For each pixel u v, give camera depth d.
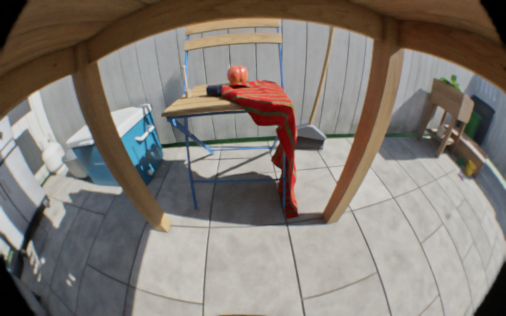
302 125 0.917
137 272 0.377
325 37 0.695
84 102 0.211
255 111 0.362
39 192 0.353
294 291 0.368
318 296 0.340
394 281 0.290
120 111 0.749
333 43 0.713
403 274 0.294
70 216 0.477
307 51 0.752
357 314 0.245
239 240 0.539
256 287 0.390
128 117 0.618
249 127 1.028
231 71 0.536
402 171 0.763
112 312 0.193
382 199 0.622
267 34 0.523
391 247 0.411
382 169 0.802
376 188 0.687
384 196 0.635
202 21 0.194
